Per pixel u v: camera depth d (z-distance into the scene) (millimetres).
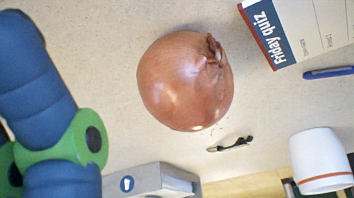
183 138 464
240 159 617
